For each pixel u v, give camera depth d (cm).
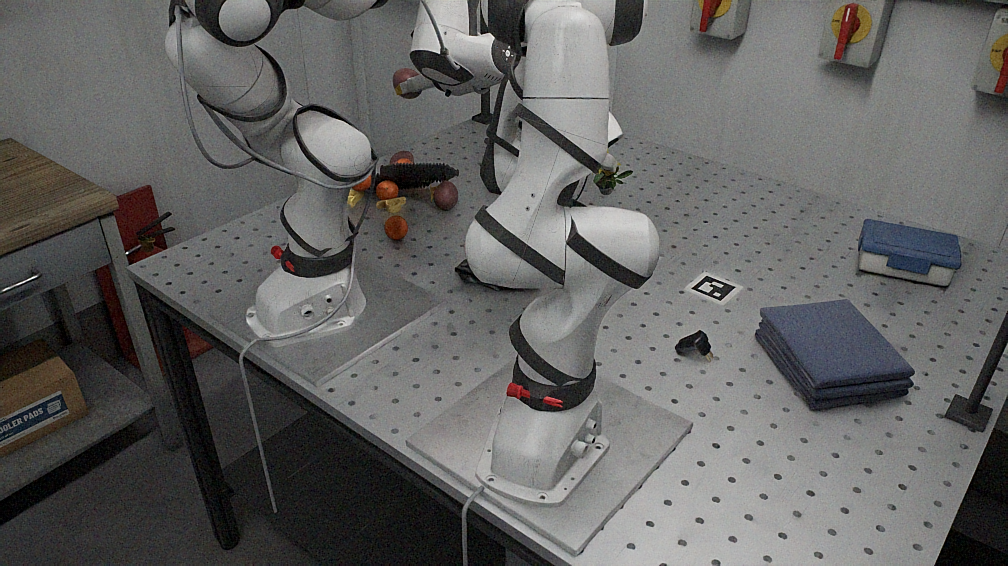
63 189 199.0
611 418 125.8
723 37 210.5
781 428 126.0
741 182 200.8
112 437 248.6
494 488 112.4
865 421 127.4
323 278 141.1
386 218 183.4
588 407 114.9
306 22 296.5
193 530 218.7
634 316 151.4
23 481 209.8
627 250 99.6
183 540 215.8
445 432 122.8
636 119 250.3
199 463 193.5
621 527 109.3
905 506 112.6
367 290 155.8
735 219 184.3
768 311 141.1
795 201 192.3
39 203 192.5
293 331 142.7
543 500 110.6
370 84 321.8
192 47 106.0
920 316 152.1
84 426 227.7
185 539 216.0
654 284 160.9
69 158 243.6
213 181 288.9
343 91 323.4
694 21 213.4
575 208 102.6
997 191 193.7
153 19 249.2
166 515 222.9
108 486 231.6
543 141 96.7
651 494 114.4
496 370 137.6
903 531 108.8
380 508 195.9
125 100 251.4
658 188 197.5
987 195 195.5
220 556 211.5
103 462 239.6
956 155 196.0
